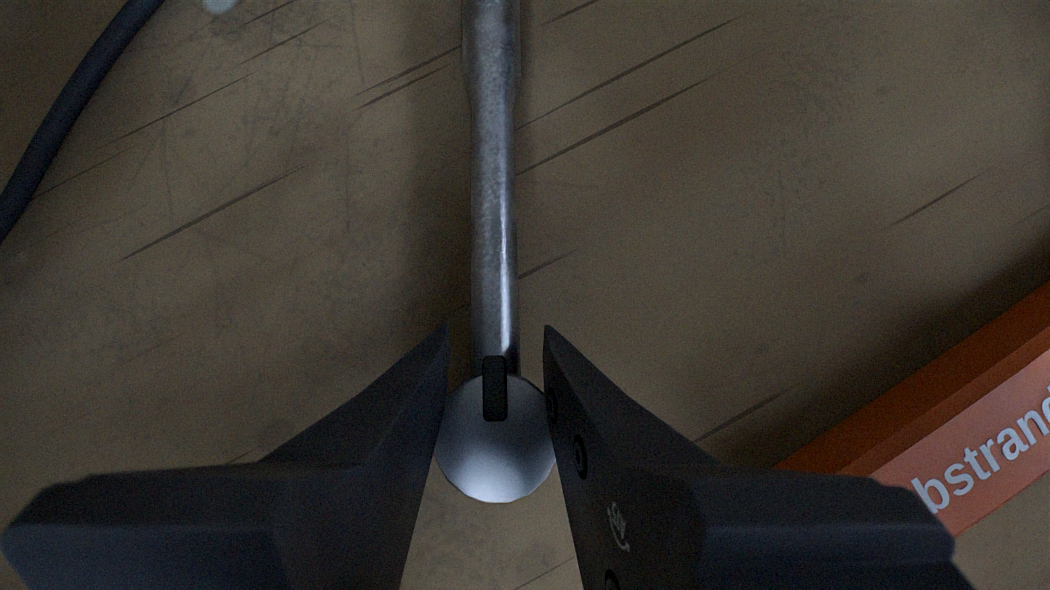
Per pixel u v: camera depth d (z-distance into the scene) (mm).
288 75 155
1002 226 146
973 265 145
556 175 150
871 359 141
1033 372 115
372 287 146
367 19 158
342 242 148
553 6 158
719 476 53
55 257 148
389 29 157
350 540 65
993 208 147
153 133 153
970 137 150
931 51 154
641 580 64
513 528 136
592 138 151
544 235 147
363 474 68
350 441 74
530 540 136
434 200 149
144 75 156
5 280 147
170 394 142
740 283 145
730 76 154
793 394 140
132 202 150
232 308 145
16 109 155
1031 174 149
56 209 150
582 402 88
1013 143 150
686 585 50
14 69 157
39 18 159
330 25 158
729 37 156
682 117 152
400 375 96
